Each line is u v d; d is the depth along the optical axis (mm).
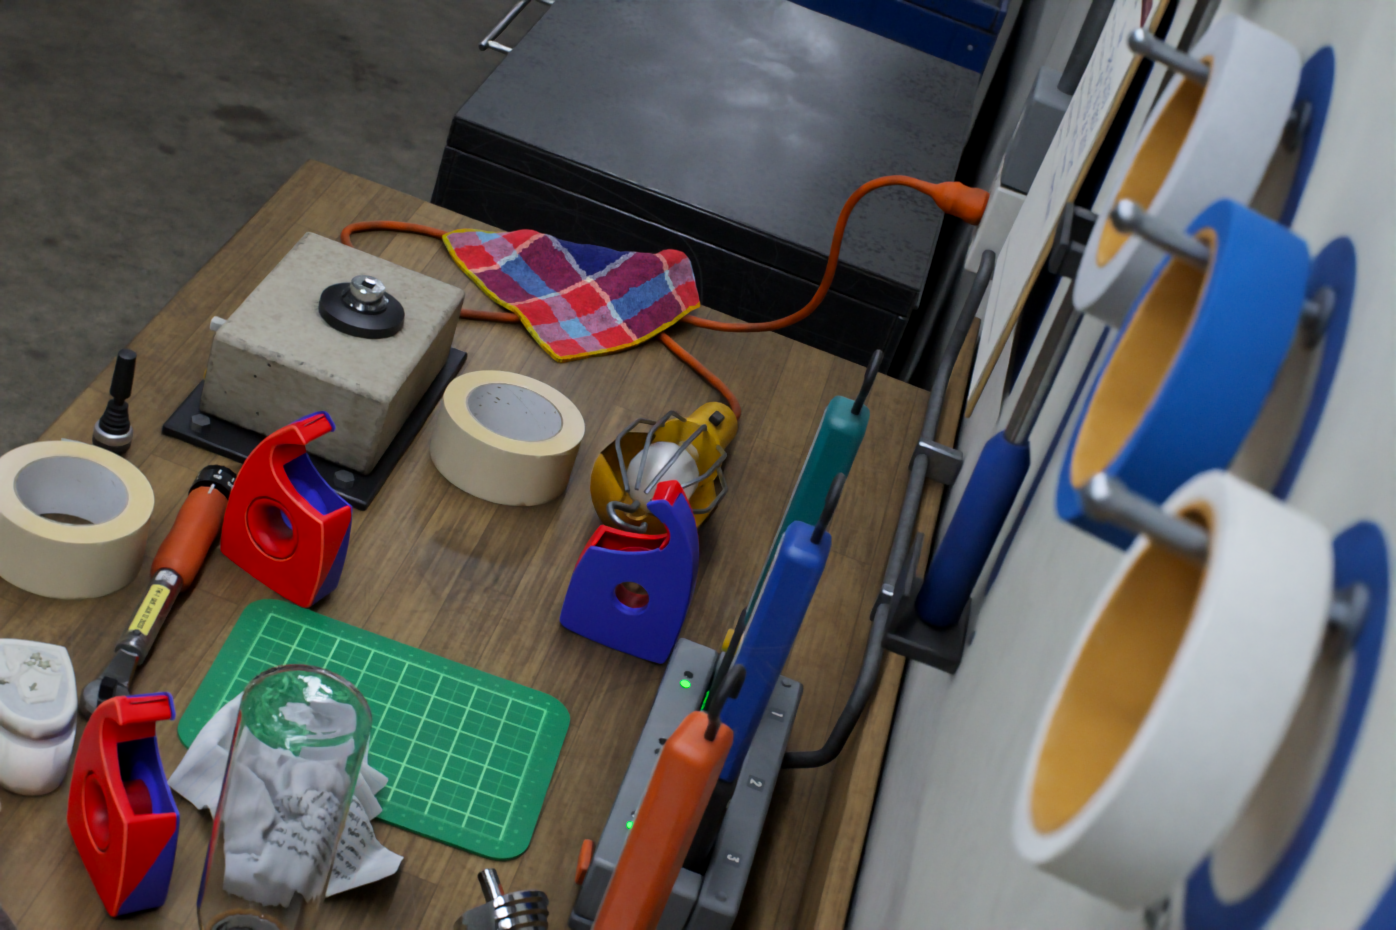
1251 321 546
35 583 1446
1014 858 725
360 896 1316
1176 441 548
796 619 1232
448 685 1500
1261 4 883
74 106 3963
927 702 1347
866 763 1423
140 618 1427
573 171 2174
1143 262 681
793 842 1475
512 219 2215
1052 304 1261
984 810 824
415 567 1602
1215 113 666
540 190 2192
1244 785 420
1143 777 421
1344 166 617
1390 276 521
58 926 1223
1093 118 1272
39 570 1440
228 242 1905
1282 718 419
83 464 1507
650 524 1647
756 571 1729
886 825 1313
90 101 3996
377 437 1642
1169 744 419
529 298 1959
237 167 3952
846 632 1697
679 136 2287
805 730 1580
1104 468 571
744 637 1251
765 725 1470
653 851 1097
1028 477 1075
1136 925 530
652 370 1938
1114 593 500
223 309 1812
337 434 1646
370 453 1649
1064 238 955
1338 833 405
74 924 1228
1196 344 543
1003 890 723
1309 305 572
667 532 1535
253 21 4489
